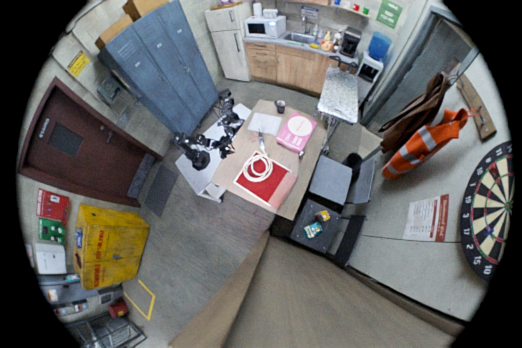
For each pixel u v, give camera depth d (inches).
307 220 48.88
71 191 25.31
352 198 55.93
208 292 58.18
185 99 60.63
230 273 60.94
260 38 57.52
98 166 42.08
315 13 42.82
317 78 68.81
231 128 51.72
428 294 7.60
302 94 86.67
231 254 63.63
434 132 13.14
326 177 52.49
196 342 2.53
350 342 4.88
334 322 7.73
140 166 71.05
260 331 5.45
